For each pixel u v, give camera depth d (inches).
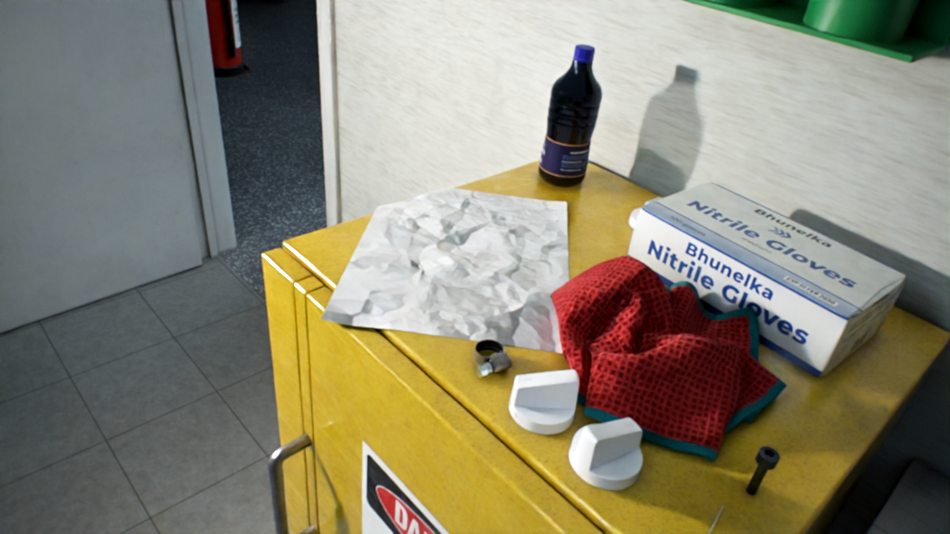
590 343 21.45
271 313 26.17
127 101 76.91
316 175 122.06
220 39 86.74
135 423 69.79
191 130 85.39
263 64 171.11
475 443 18.18
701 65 29.81
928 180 24.68
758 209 26.23
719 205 26.18
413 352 20.85
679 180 32.48
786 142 28.13
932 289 25.77
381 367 20.57
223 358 79.29
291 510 32.91
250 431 70.47
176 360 78.22
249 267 95.44
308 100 153.35
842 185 27.02
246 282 92.36
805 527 16.86
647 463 18.04
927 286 25.87
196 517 61.39
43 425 68.25
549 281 24.99
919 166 24.76
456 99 42.74
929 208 24.96
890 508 25.81
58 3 67.63
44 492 61.82
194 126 85.41
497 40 38.45
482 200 30.06
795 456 18.84
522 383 18.57
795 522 16.92
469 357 20.88
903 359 23.20
